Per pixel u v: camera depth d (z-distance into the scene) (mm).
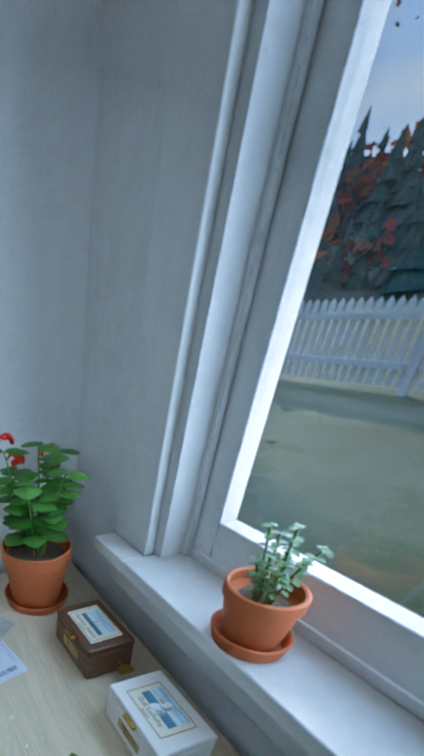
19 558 780
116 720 568
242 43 370
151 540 654
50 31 535
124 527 709
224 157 412
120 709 549
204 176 421
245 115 385
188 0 399
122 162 558
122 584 755
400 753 361
